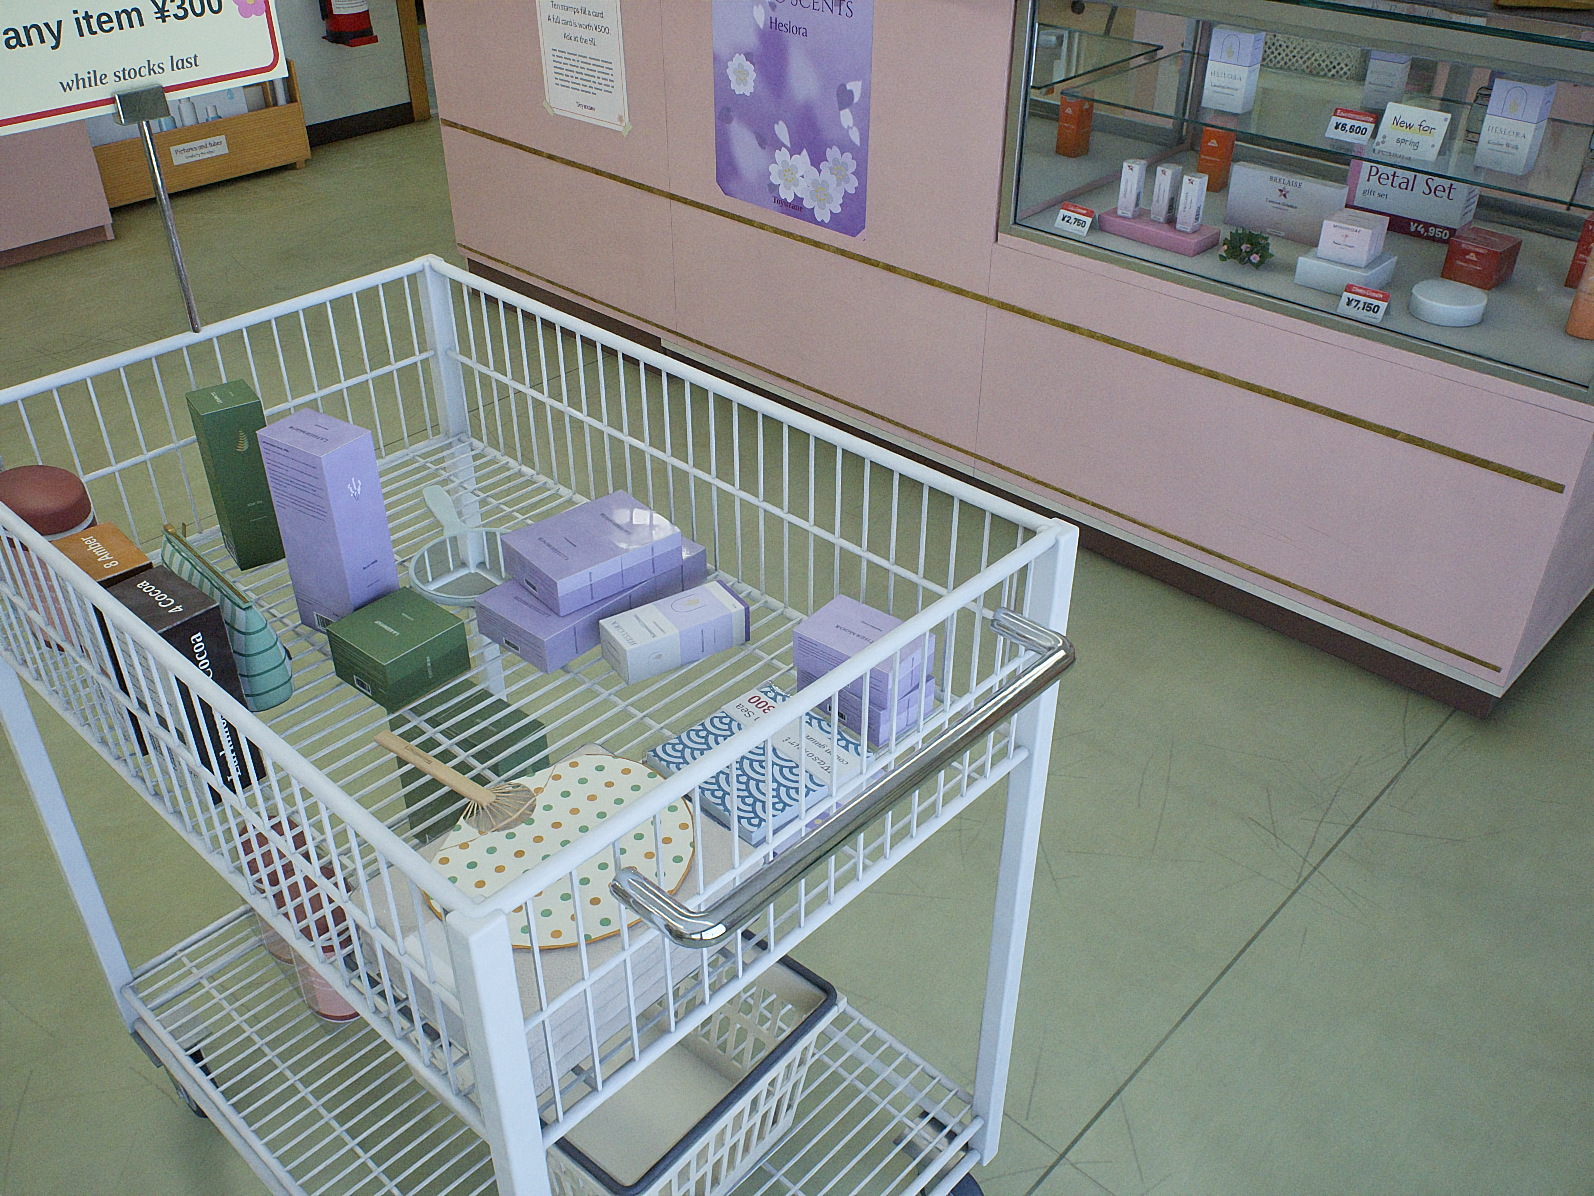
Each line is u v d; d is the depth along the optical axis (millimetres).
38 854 1806
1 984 1632
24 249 3517
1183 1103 1497
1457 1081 1520
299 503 1094
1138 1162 1440
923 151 2239
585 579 1126
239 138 3969
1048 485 2338
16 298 3331
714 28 2440
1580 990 1622
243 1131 1283
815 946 1678
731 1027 1294
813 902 1736
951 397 2412
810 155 2406
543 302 3159
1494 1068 1534
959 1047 1557
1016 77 2067
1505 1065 1537
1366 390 1891
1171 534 2206
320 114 4303
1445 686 2046
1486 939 1686
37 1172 1432
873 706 1035
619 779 927
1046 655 869
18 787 1912
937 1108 1302
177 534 1107
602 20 2627
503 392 2912
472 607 1205
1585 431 1719
